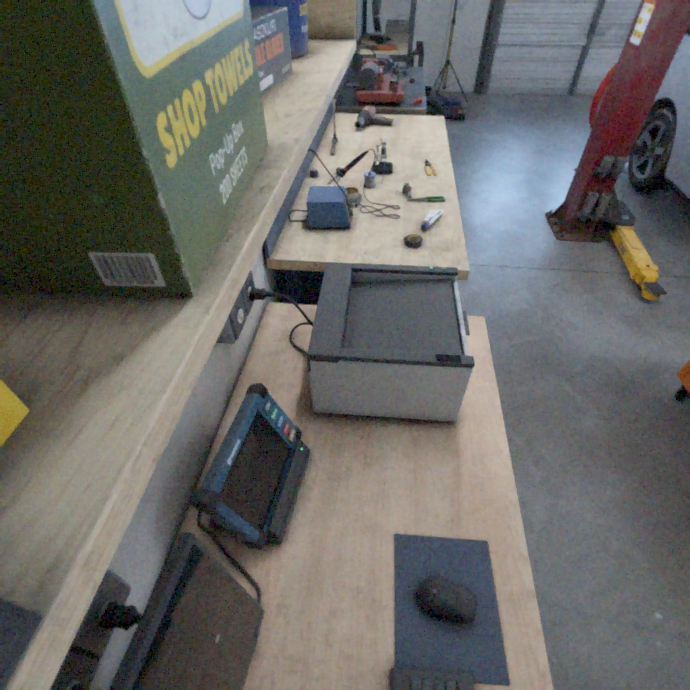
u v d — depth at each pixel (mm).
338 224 1439
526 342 2324
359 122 2173
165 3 195
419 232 1440
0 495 151
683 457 1813
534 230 3189
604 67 5523
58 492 151
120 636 697
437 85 5895
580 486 1722
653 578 1476
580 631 1366
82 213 198
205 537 854
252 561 821
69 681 492
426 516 881
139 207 194
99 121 168
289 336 1260
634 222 2947
